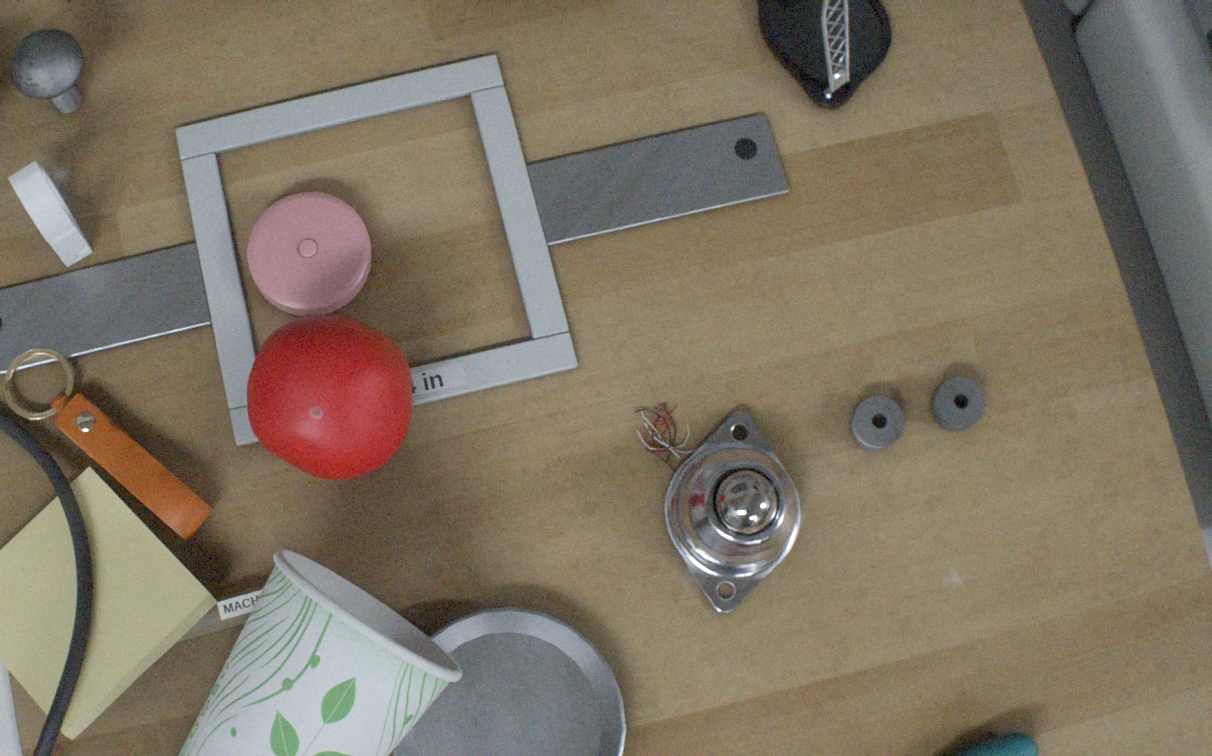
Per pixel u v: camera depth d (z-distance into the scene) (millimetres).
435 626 590
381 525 600
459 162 632
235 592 598
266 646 523
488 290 618
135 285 626
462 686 581
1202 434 763
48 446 616
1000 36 629
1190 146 705
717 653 580
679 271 615
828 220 616
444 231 625
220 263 624
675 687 578
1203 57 711
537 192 623
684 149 623
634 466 598
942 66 628
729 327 608
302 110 637
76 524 587
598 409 604
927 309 605
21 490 613
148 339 622
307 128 636
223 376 614
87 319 624
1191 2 711
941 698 570
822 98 622
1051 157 616
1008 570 579
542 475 600
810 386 601
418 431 607
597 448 601
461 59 642
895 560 583
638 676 580
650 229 620
